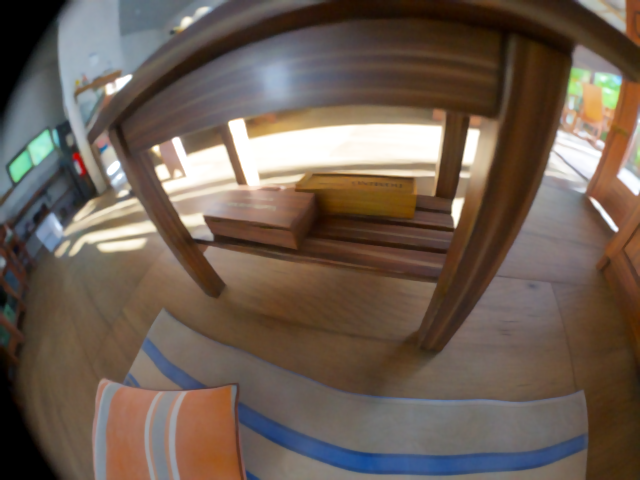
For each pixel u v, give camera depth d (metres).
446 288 0.217
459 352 0.340
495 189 0.131
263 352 0.348
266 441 0.230
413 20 0.077
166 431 0.134
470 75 0.093
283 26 0.078
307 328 0.387
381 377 0.320
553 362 0.288
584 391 0.223
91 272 0.468
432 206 0.393
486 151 0.125
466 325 0.376
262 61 0.104
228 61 0.103
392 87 0.110
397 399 0.287
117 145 0.157
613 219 0.578
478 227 0.156
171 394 0.193
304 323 0.394
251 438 0.229
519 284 0.431
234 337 0.365
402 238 0.333
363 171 0.838
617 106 0.406
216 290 0.424
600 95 1.396
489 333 0.358
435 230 0.345
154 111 0.132
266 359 0.339
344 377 0.321
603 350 0.266
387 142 1.100
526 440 0.197
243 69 0.109
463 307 0.234
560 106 0.078
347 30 0.087
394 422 0.261
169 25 1.917
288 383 0.306
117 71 0.909
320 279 0.470
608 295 0.362
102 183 1.428
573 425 0.182
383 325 0.389
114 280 0.449
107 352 0.265
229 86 0.118
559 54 0.056
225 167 1.022
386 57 0.097
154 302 0.406
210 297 0.431
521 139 0.102
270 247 0.328
